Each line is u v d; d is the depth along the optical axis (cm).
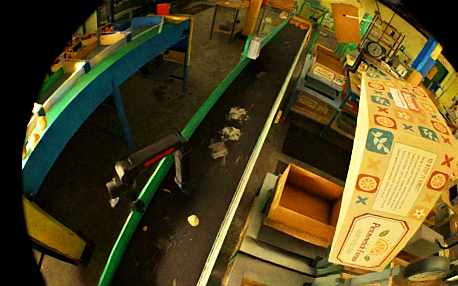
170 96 250.9
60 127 85.5
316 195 140.6
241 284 103.7
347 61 251.8
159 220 100.5
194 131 131.8
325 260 121.1
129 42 143.3
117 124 212.3
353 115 291.1
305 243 134.4
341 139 285.4
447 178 24.6
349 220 43.7
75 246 118.5
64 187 158.7
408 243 66.4
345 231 47.0
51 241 85.8
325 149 265.4
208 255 98.5
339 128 263.7
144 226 95.1
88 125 201.2
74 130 101.3
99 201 166.8
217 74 293.5
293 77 337.0
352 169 51.5
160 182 112.9
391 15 412.5
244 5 289.1
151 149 67.3
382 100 32.5
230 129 139.2
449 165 23.0
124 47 137.8
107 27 166.4
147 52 142.2
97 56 114.9
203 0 537.0
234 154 130.2
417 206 32.1
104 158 188.5
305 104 262.7
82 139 190.5
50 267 114.4
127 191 68.8
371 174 33.2
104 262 142.5
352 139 260.5
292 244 132.1
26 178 62.9
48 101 83.9
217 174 121.0
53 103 90.6
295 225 121.8
